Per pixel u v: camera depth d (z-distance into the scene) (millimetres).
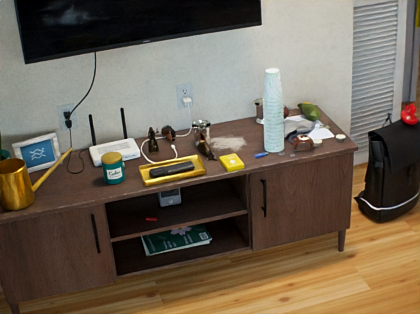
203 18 2678
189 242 2884
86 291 2902
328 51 2984
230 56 2866
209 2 2654
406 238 3076
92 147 2788
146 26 2629
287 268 2957
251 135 2865
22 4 2450
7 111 2700
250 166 2646
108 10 2556
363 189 3458
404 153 3024
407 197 3165
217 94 2932
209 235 2918
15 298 2626
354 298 2754
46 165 2725
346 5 2903
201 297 2829
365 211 3226
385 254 2988
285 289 2838
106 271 2685
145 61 2771
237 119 3002
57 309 2808
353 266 2934
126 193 2534
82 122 2817
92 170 2696
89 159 2775
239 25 2735
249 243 2845
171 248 2855
